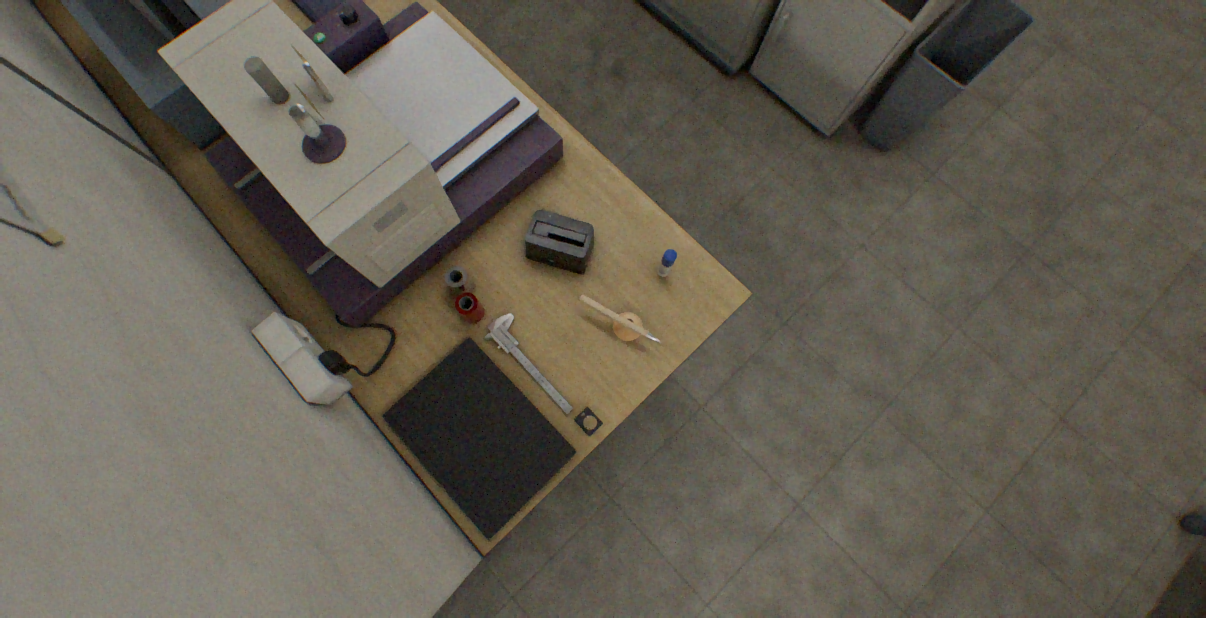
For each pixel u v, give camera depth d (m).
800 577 1.719
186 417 0.508
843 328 1.934
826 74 1.875
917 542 1.743
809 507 1.775
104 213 0.704
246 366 0.715
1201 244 2.006
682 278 1.068
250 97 0.840
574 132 1.158
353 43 1.065
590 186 1.124
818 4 1.710
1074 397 1.861
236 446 0.543
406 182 0.800
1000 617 1.683
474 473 0.959
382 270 0.941
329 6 1.236
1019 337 1.919
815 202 2.067
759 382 1.885
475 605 1.707
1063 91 2.188
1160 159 2.102
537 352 1.031
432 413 0.988
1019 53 2.239
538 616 1.697
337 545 0.561
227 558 0.411
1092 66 2.219
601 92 2.207
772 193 2.079
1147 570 1.714
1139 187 2.071
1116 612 1.683
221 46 0.867
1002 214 2.046
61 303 0.479
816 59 1.863
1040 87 2.194
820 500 1.780
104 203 0.729
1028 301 1.954
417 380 1.019
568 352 1.031
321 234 0.777
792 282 1.982
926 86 1.758
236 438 0.555
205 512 0.429
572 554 1.744
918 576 1.716
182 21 1.069
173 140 1.163
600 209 1.110
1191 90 2.184
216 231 1.103
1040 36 2.261
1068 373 1.883
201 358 0.624
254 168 1.053
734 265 2.002
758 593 1.708
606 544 1.751
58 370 0.411
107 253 0.626
